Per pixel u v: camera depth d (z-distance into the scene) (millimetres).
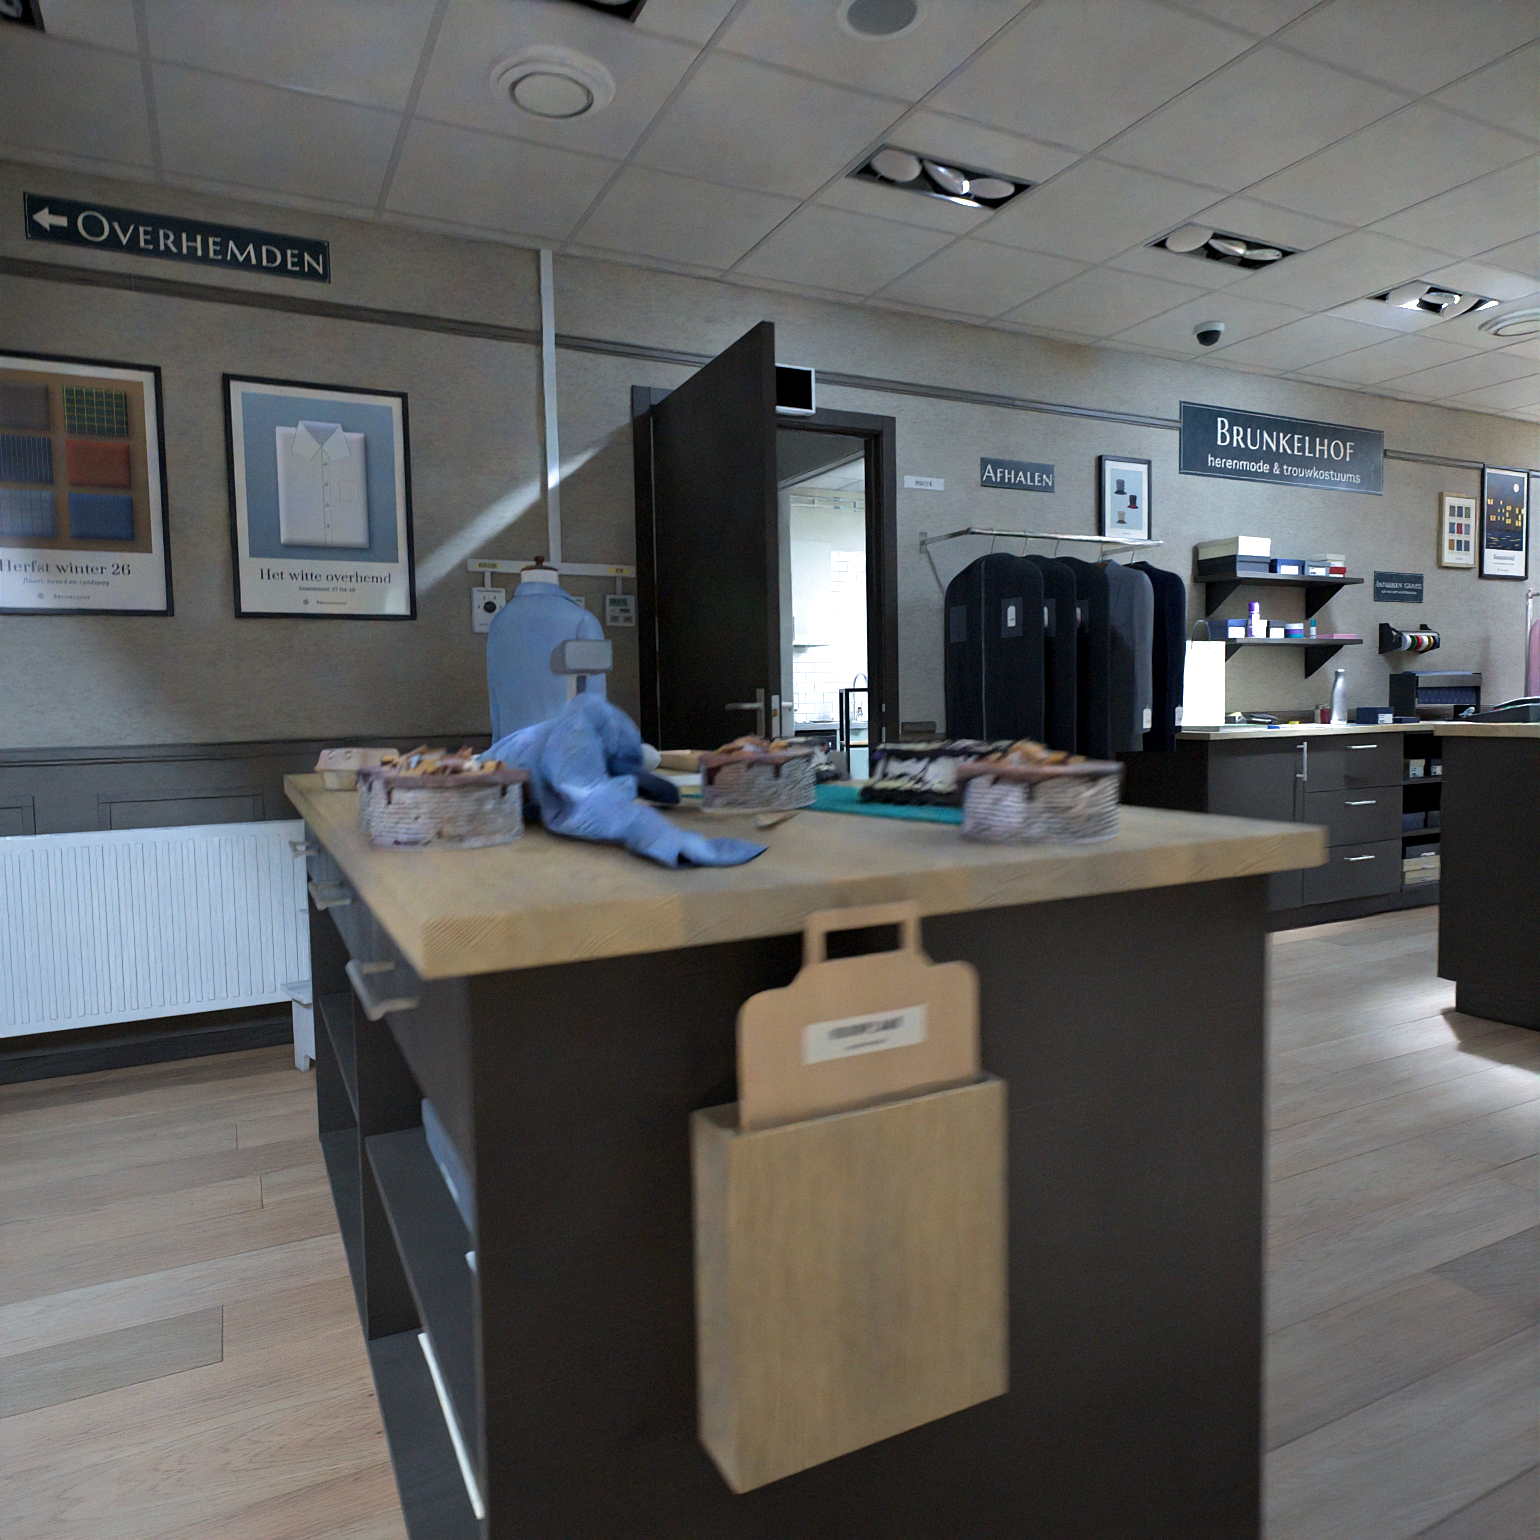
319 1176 2479
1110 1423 1078
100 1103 2970
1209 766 4560
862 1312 852
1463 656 6190
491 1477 796
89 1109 2927
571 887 836
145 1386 1716
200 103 2788
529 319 3717
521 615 3095
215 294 3274
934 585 4525
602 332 3835
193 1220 2274
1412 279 4131
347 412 3463
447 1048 856
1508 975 3425
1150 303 4338
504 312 3678
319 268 3411
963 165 3178
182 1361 1780
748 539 3196
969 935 970
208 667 3328
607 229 3571
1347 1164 2439
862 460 4805
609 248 3720
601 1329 829
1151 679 4323
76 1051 3209
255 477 3353
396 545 3549
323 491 3443
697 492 3553
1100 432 4893
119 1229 2241
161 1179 2477
